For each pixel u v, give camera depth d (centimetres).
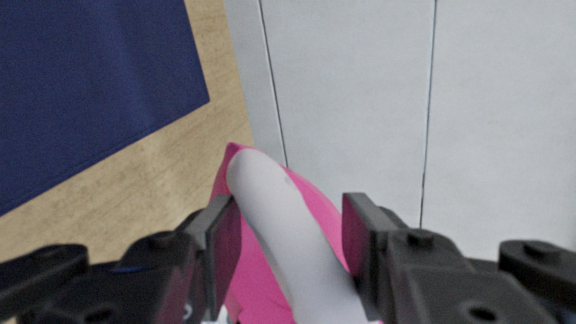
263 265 11.6
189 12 42.0
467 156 87.2
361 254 7.5
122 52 32.6
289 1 85.0
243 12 91.3
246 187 8.6
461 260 5.0
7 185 23.8
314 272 7.7
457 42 75.2
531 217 88.7
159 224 38.5
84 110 29.1
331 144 101.3
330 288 7.6
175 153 40.6
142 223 36.1
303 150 106.4
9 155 23.8
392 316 5.9
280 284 8.2
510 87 75.6
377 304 6.7
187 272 5.1
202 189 46.2
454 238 101.1
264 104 103.5
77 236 29.1
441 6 73.0
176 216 41.3
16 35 23.9
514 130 79.7
